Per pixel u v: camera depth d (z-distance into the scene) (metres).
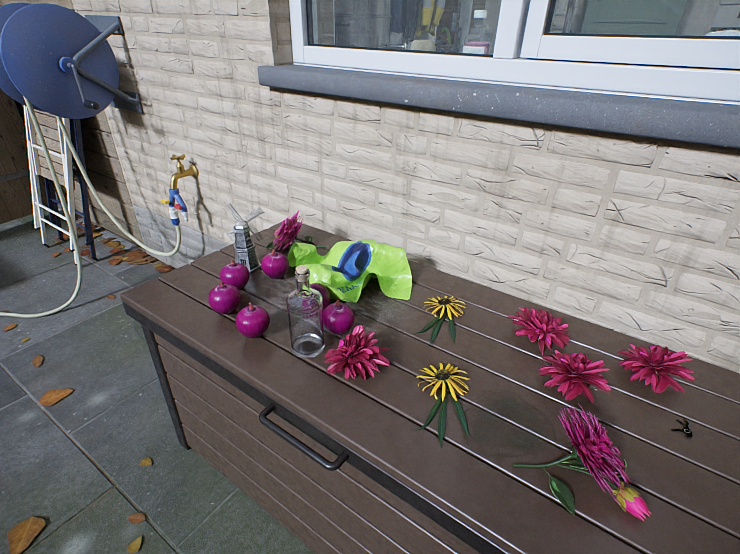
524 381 0.836
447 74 1.118
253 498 1.194
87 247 2.544
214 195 1.829
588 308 1.067
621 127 0.838
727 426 0.754
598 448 0.631
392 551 0.837
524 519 0.607
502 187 1.068
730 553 0.576
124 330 1.886
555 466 0.679
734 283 0.873
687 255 0.898
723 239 0.853
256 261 1.179
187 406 1.201
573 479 0.661
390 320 0.997
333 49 1.288
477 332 0.968
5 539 1.145
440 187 1.172
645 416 0.768
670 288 0.944
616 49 0.909
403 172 1.221
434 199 1.199
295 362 0.872
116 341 1.823
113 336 1.851
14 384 1.609
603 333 0.969
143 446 1.386
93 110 1.751
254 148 1.557
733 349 0.922
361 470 0.730
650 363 0.844
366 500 0.814
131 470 1.314
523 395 0.805
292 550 1.123
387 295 1.072
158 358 1.167
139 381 1.627
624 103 0.827
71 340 1.825
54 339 1.829
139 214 2.325
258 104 1.453
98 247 2.547
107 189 2.430
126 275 2.280
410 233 1.298
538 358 0.900
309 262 1.179
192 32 1.494
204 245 2.061
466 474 0.664
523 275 1.137
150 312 1.012
